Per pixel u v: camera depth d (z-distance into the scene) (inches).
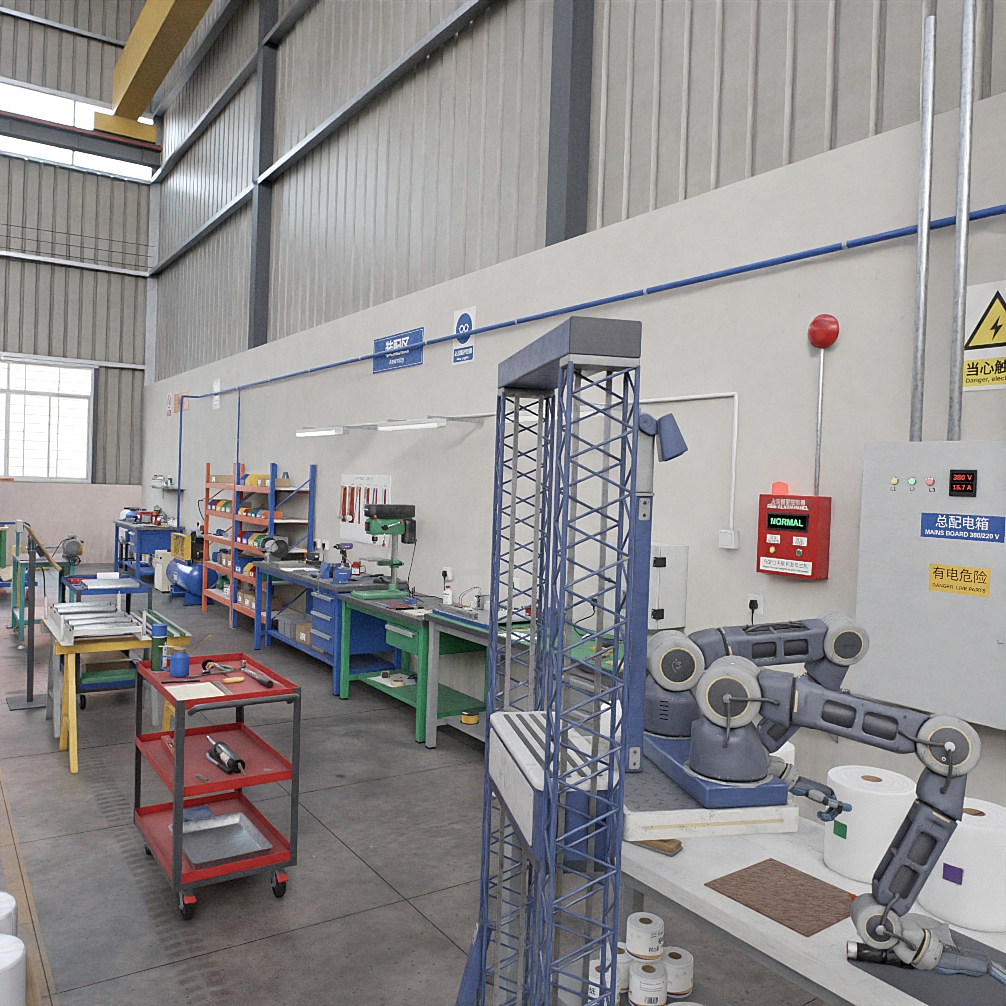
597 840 56.72
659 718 70.14
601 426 194.20
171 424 534.02
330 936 122.06
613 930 54.38
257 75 405.14
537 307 215.25
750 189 159.80
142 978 109.90
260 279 403.02
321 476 330.25
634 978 96.05
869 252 139.26
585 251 199.86
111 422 598.04
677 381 174.76
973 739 54.38
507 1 240.55
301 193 371.87
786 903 71.69
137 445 608.37
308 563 313.72
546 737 55.29
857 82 148.70
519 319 217.64
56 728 207.56
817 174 147.67
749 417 159.31
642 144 193.91
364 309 315.94
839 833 77.76
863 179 140.29
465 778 189.58
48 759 191.31
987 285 123.28
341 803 172.41
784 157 161.72
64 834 152.43
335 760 198.49
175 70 573.46
